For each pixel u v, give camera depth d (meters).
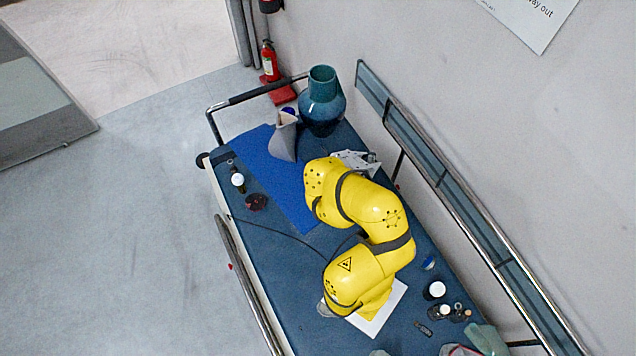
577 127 0.598
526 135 0.733
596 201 0.619
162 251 1.829
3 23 1.483
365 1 1.102
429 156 1.141
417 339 0.923
